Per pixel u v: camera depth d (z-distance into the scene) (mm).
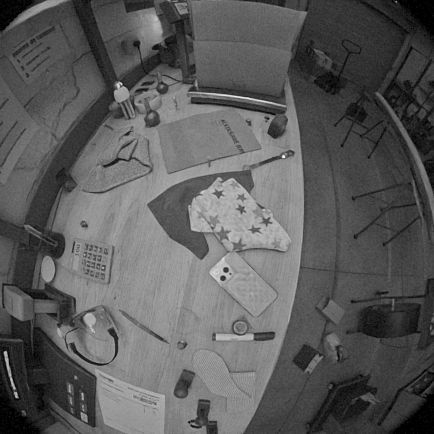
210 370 272
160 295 340
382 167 1582
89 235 386
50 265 342
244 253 372
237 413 217
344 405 445
